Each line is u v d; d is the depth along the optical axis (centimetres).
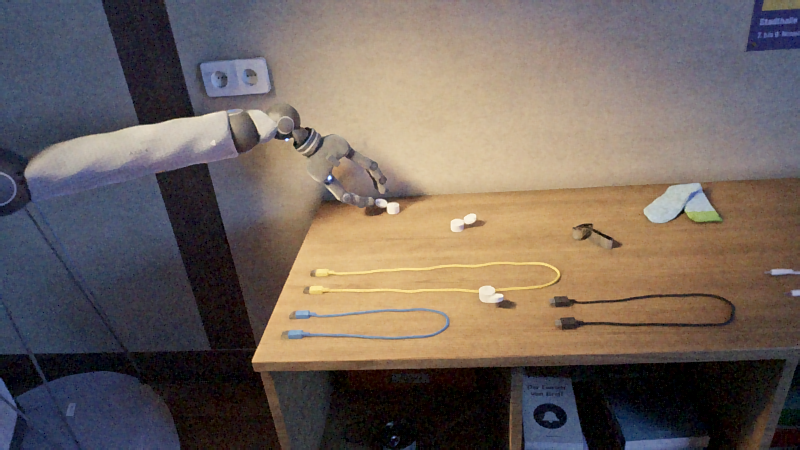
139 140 99.4
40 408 146.3
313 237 126.4
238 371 173.7
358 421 129.1
